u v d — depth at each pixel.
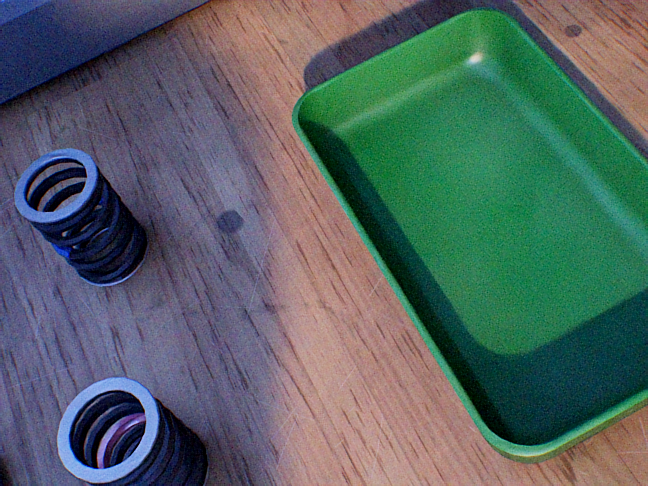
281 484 0.272
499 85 0.335
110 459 0.289
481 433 0.242
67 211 0.286
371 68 0.324
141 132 0.368
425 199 0.314
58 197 0.316
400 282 0.293
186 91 0.376
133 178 0.355
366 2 0.382
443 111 0.335
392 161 0.327
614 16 0.348
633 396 0.235
